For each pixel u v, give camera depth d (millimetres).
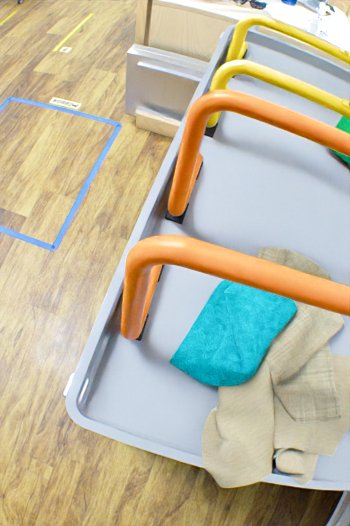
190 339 485
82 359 431
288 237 564
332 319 510
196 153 422
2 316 1320
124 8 2166
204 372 470
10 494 1060
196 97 612
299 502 1149
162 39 1415
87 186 1567
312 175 618
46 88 1782
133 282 323
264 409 439
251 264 279
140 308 369
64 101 1750
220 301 509
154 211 550
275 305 497
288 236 564
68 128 1683
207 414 454
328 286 279
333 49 554
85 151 1638
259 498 1153
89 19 2081
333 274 548
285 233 566
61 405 1225
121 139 1683
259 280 279
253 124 648
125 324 401
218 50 677
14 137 1638
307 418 434
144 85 1548
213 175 593
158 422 444
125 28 2053
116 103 1772
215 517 1114
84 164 1610
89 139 1667
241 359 455
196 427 446
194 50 1423
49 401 1224
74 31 2011
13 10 2151
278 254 542
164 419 446
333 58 1216
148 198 523
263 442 426
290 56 748
